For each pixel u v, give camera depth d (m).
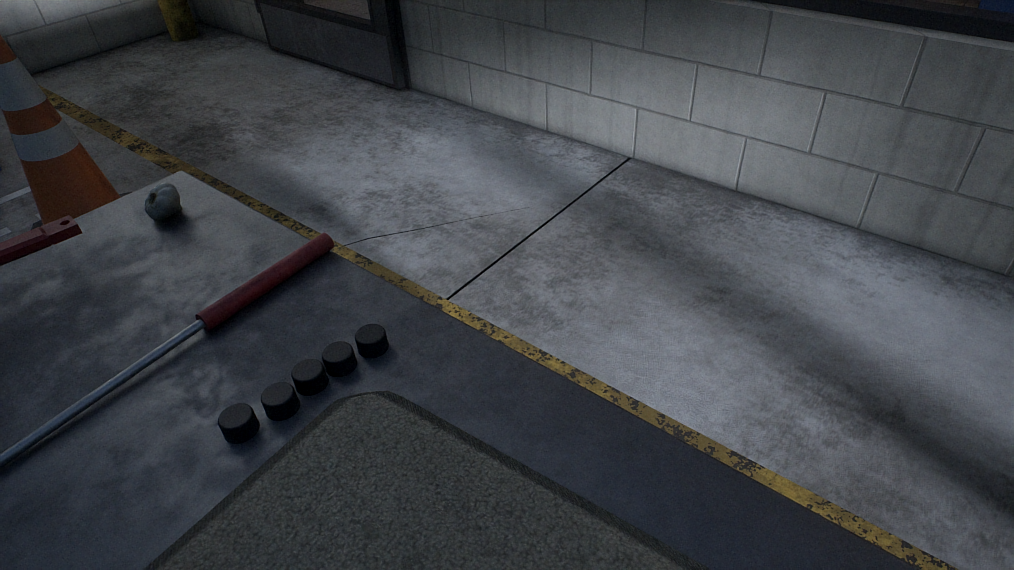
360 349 0.632
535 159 2.514
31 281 0.756
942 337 1.698
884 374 1.611
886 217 1.996
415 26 2.852
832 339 1.711
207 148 2.711
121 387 0.621
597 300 1.871
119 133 2.857
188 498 0.524
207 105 3.047
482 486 0.510
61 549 0.495
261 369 0.631
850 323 1.753
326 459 0.536
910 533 1.295
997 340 1.681
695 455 0.533
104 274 0.760
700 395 1.587
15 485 0.541
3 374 0.641
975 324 1.729
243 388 0.613
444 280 1.972
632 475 0.522
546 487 0.509
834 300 1.825
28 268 0.776
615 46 2.279
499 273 1.986
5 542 0.502
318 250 0.752
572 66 2.438
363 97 3.035
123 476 0.543
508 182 2.393
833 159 2.006
